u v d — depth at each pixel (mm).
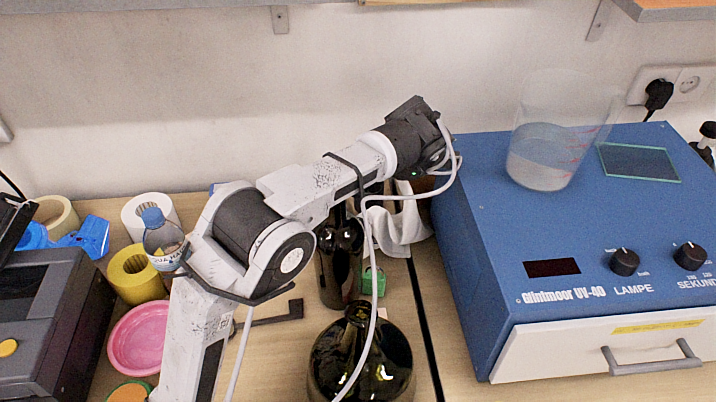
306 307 793
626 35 842
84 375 675
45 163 903
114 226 914
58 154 891
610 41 847
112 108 832
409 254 872
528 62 859
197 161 940
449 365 725
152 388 686
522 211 669
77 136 866
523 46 834
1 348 577
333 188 451
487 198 687
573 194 694
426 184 915
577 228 648
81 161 908
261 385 700
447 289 821
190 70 796
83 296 690
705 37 864
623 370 594
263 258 388
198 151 922
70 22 717
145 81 802
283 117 887
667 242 632
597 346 618
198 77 807
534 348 601
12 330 598
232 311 419
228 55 784
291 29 764
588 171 730
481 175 721
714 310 589
